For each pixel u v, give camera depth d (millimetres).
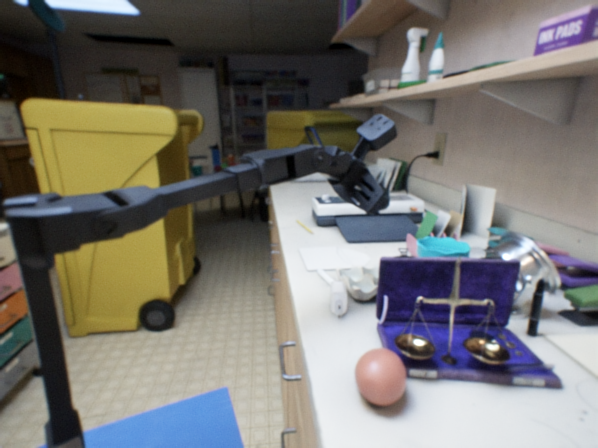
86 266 2104
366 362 444
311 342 572
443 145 1425
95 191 1986
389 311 605
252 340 2119
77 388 1819
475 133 1237
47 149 1903
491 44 1169
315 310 665
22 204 383
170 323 2214
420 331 584
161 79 6748
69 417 419
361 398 463
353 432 417
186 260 2548
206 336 2170
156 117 1874
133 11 4307
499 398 472
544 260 602
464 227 1127
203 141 6775
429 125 1543
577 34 702
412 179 1671
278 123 2967
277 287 1696
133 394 1757
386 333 577
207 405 712
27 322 1793
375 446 402
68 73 6632
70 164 1942
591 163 848
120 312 2215
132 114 1867
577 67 655
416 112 1497
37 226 355
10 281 1686
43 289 374
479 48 1225
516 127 1059
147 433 661
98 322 2189
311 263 867
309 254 926
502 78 758
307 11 4165
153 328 2213
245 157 531
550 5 962
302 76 6914
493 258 563
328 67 6909
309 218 1288
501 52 1124
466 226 1119
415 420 435
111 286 2165
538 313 586
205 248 3644
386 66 2031
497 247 654
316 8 4068
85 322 2185
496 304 591
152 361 1974
